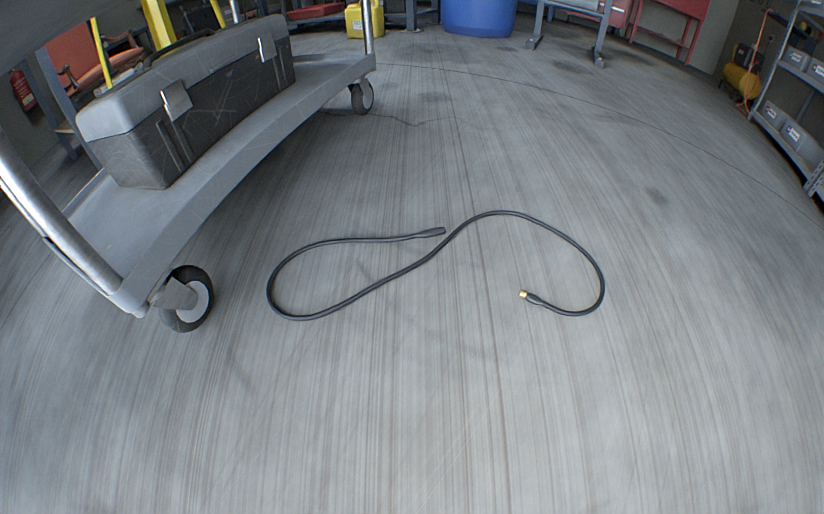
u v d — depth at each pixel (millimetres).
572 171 600
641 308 397
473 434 310
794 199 653
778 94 1099
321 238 485
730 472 229
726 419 277
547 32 1797
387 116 746
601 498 251
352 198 543
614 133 735
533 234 486
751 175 700
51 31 136
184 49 329
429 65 1040
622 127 768
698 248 472
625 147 688
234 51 377
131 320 386
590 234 488
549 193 551
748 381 302
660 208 539
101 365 330
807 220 577
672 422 292
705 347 349
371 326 392
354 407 329
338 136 688
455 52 1184
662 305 399
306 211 526
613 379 337
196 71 323
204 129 386
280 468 281
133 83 237
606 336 374
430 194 545
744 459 233
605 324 385
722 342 350
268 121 452
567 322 390
